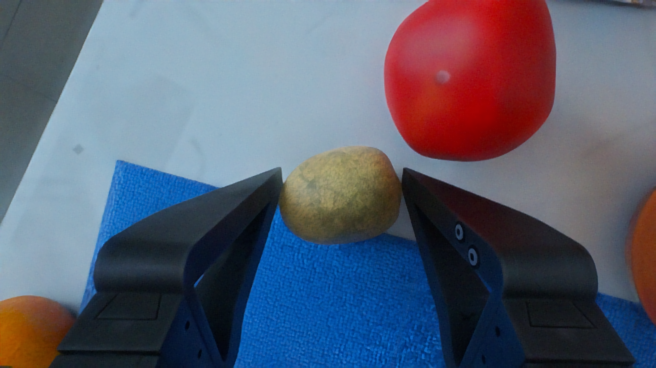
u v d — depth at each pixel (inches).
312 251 6.52
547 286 2.77
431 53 4.25
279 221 6.58
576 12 6.10
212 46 6.76
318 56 6.56
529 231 3.18
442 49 4.14
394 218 5.15
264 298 6.64
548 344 2.51
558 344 2.51
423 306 6.32
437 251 4.55
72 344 2.53
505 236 3.09
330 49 6.53
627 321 5.98
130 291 2.88
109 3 6.97
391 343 6.40
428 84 4.36
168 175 6.80
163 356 2.55
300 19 6.59
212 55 6.76
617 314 6.00
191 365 3.05
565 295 2.79
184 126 6.83
